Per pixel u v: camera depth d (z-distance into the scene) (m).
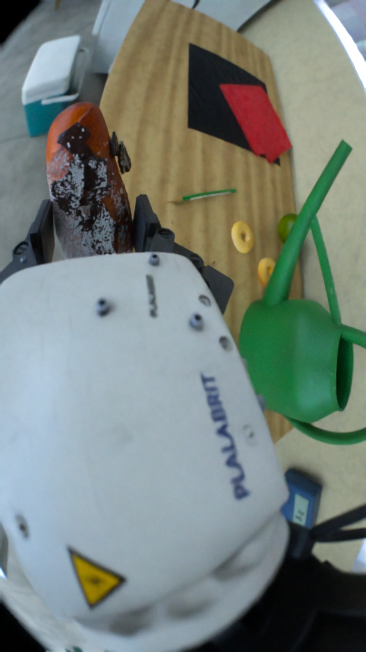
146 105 0.264
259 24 0.502
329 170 0.249
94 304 0.054
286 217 0.462
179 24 0.258
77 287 0.055
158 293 0.070
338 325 0.313
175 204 0.327
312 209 0.291
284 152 0.536
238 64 0.404
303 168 0.546
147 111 0.268
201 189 0.360
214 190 0.379
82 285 0.056
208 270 0.120
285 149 0.519
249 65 0.434
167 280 0.076
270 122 0.483
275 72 0.532
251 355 0.397
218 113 0.372
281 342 0.344
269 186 0.488
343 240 0.490
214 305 0.082
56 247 0.669
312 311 0.331
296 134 0.538
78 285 0.055
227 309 0.410
